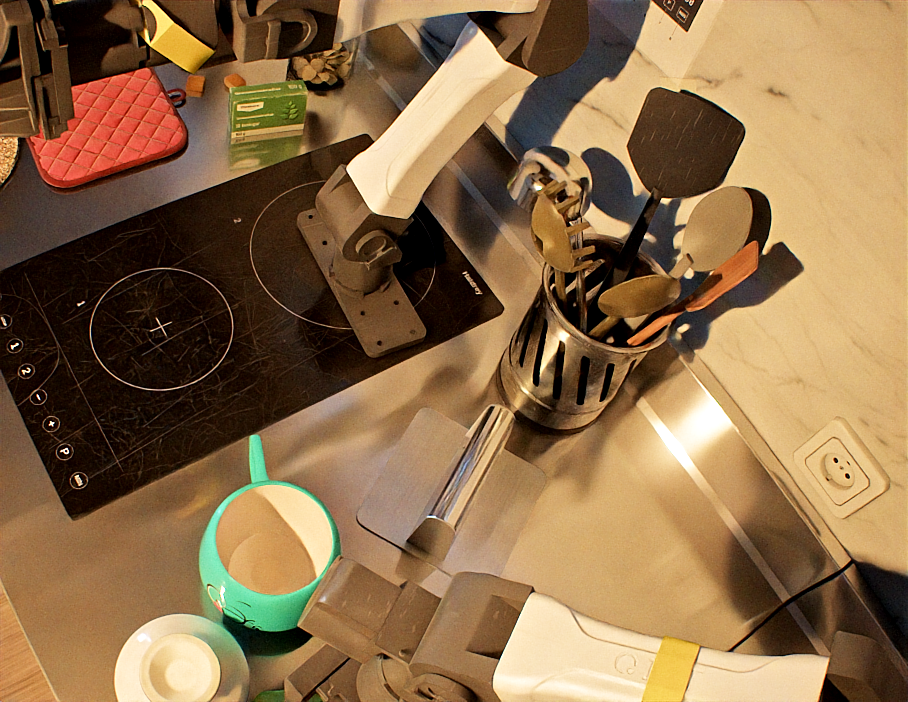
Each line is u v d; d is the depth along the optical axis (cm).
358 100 113.0
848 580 82.0
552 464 93.1
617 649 48.0
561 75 90.1
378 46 112.5
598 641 48.8
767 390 84.8
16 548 77.5
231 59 112.4
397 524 86.2
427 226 104.2
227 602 71.8
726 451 90.3
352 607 56.5
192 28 54.6
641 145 77.7
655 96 74.1
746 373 86.4
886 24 57.3
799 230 73.3
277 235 99.4
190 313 92.4
